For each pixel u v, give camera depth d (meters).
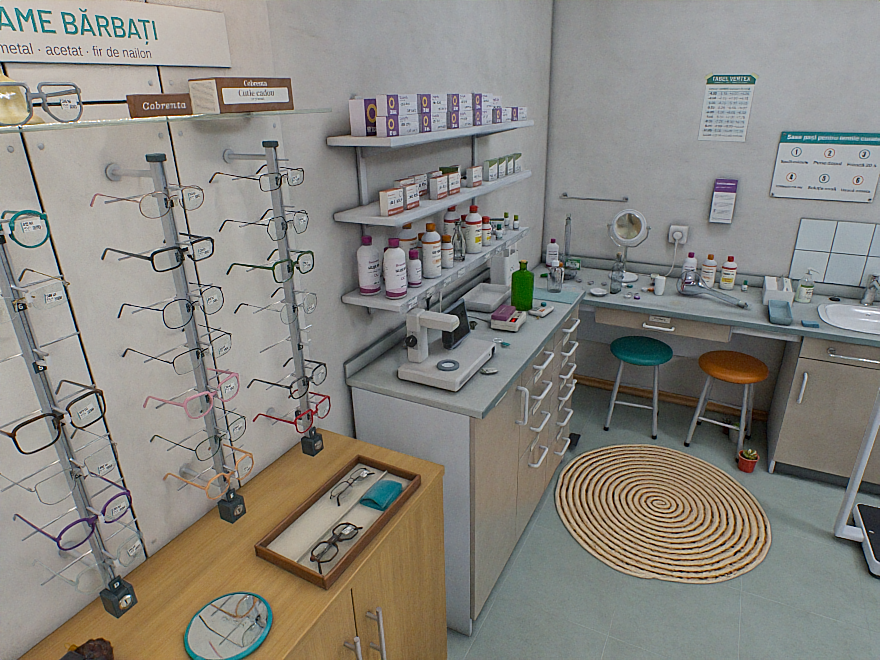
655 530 2.289
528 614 1.940
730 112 2.609
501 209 2.620
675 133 2.753
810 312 2.478
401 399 1.622
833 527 2.275
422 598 1.441
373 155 1.647
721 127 2.649
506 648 1.820
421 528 1.363
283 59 1.273
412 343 1.637
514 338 1.945
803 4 2.339
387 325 1.875
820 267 2.651
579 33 2.794
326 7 1.369
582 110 2.920
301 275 1.451
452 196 1.737
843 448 2.407
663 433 2.956
